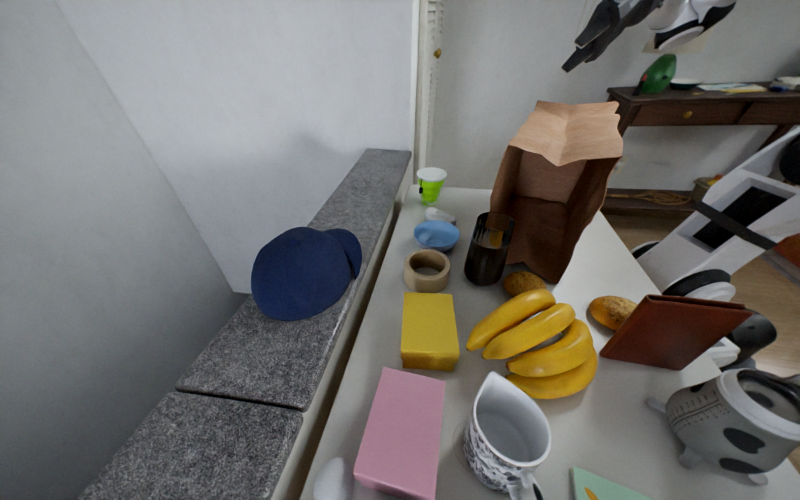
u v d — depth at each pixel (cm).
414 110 105.6
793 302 152.8
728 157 185.6
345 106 98.6
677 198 189.4
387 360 45.4
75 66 102.8
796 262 174.6
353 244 57.2
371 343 47.8
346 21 84.9
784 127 167.7
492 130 195.3
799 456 103.0
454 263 63.7
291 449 32.9
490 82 179.4
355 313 56.3
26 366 99.4
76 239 106.5
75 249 106.6
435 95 171.7
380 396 35.9
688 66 162.9
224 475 30.1
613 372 44.4
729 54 158.2
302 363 38.8
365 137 103.8
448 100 189.0
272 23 88.8
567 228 66.8
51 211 99.9
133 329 128.0
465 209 82.3
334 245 47.4
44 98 96.4
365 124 101.0
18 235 93.8
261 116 106.7
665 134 182.7
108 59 105.5
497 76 177.1
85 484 121.0
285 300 41.8
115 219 116.7
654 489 34.3
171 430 33.4
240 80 100.5
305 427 39.0
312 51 90.9
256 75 98.5
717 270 72.5
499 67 174.4
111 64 106.3
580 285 58.3
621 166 193.7
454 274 60.9
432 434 32.7
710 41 156.3
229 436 32.6
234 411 34.6
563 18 158.3
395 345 47.5
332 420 39.0
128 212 120.6
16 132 91.6
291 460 36.2
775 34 151.9
